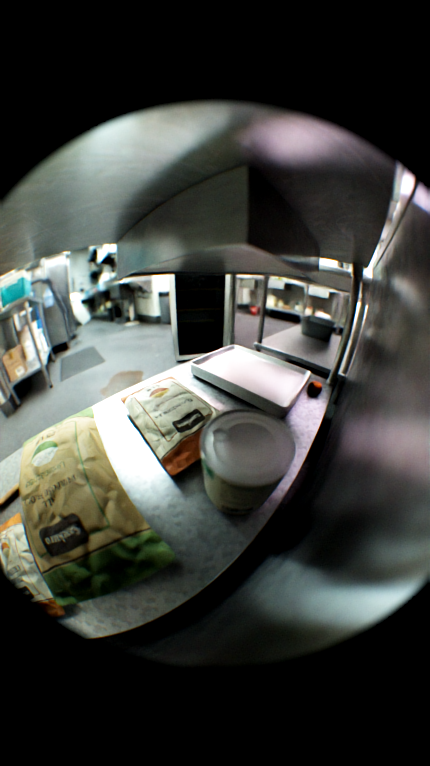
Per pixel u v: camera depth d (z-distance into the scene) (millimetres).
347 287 1122
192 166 88
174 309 1214
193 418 434
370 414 199
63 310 1658
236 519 280
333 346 1351
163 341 1968
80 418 380
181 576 165
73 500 171
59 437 281
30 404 845
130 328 2670
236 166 89
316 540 122
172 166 81
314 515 193
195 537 243
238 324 2770
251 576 179
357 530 71
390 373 161
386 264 199
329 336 1390
